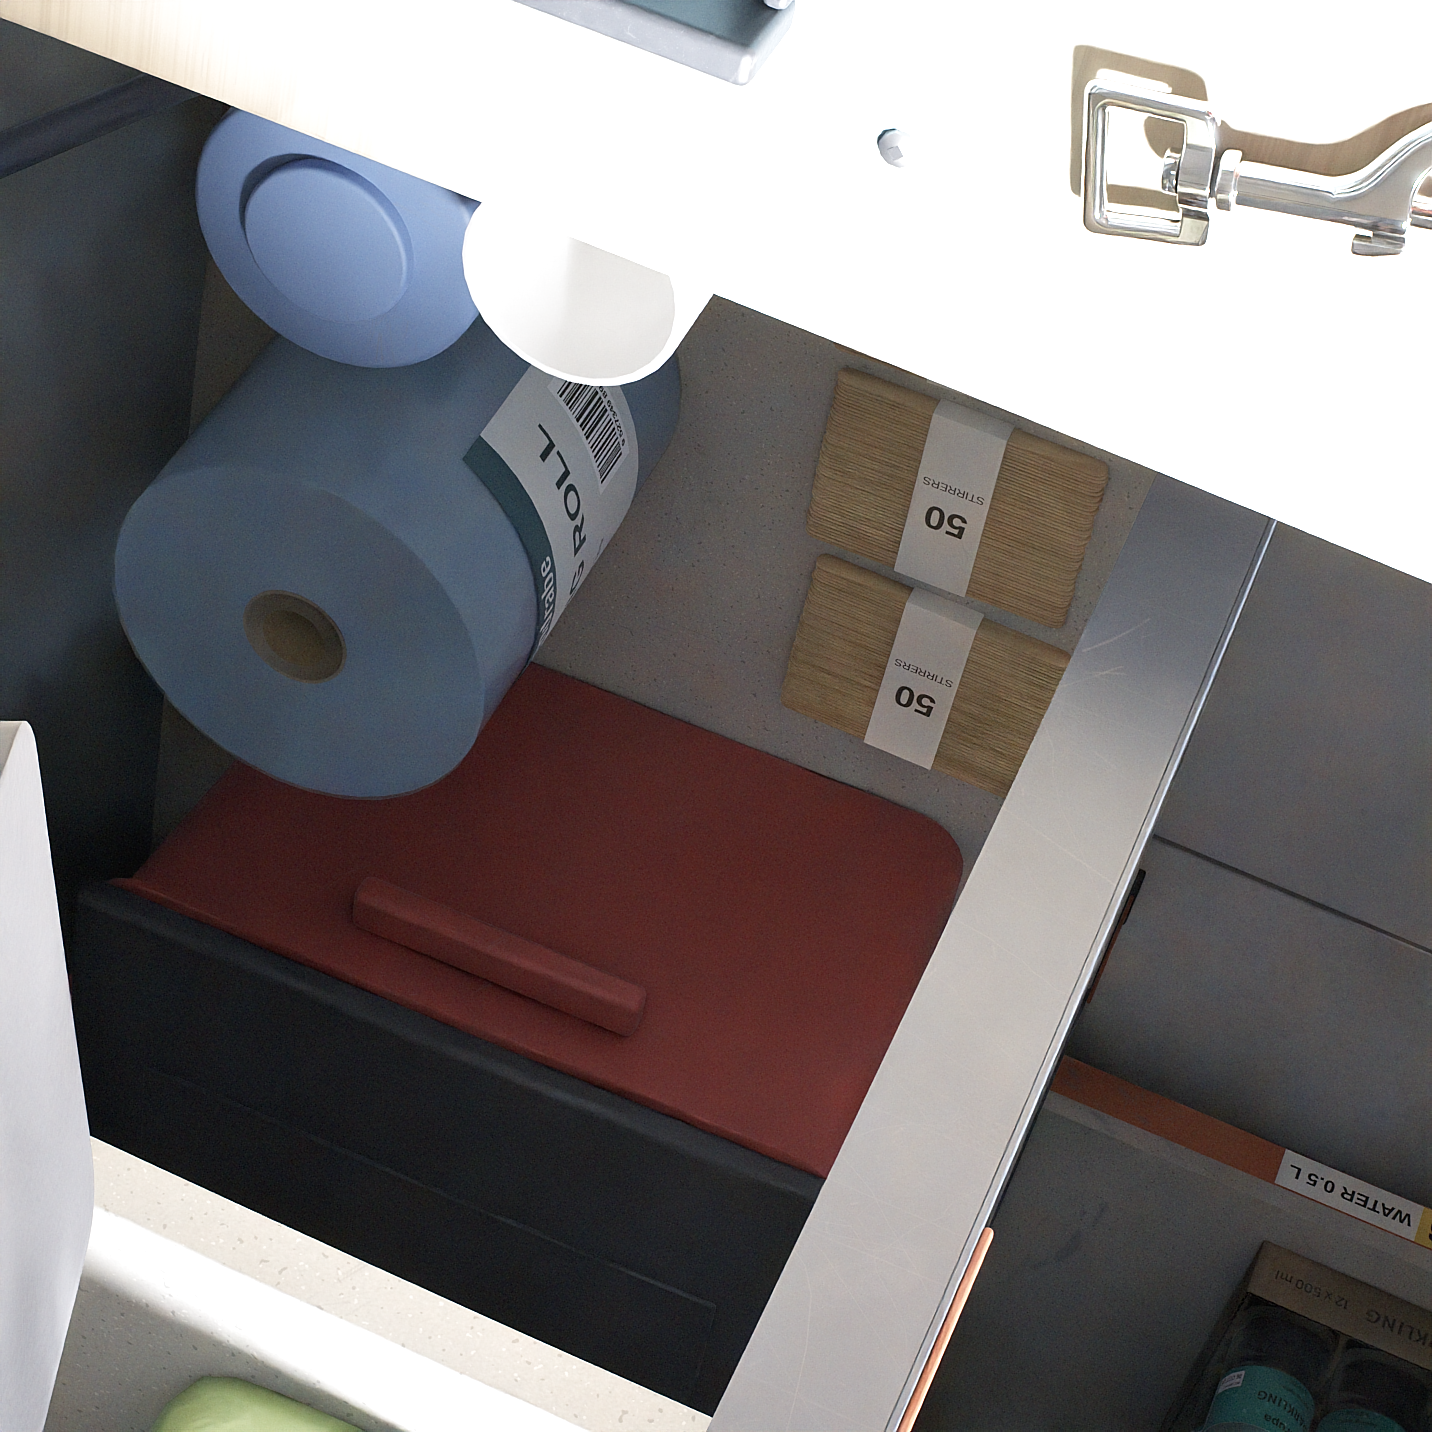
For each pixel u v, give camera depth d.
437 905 1.277
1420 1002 2.054
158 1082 1.326
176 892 1.292
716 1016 1.291
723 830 1.370
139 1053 1.323
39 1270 0.151
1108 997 2.155
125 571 1.206
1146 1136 2.076
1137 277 0.709
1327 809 1.984
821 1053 1.286
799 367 1.277
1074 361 0.730
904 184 0.700
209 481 1.161
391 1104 1.280
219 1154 1.342
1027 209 0.709
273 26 0.754
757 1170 1.227
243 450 1.157
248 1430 0.669
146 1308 0.681
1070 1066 2.109
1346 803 1.976
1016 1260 2.182
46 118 0.865
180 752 1.560
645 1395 0.657
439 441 1.175
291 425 1.165
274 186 1.071
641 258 0.757
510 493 1.187
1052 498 1.258
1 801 0.144
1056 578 1.282
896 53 0.680
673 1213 1.257
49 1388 0.152
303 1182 1.331
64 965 0.157
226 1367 0.684
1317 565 1.874
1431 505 0.717
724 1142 1.234
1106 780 0.743
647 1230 1.270
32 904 0.150
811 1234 0.642
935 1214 0.650
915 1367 0.624
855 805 1.394
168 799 1.585
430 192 1.058
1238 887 2.051
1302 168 0.677
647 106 0.729
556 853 1.343
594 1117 1.238
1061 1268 2.170
